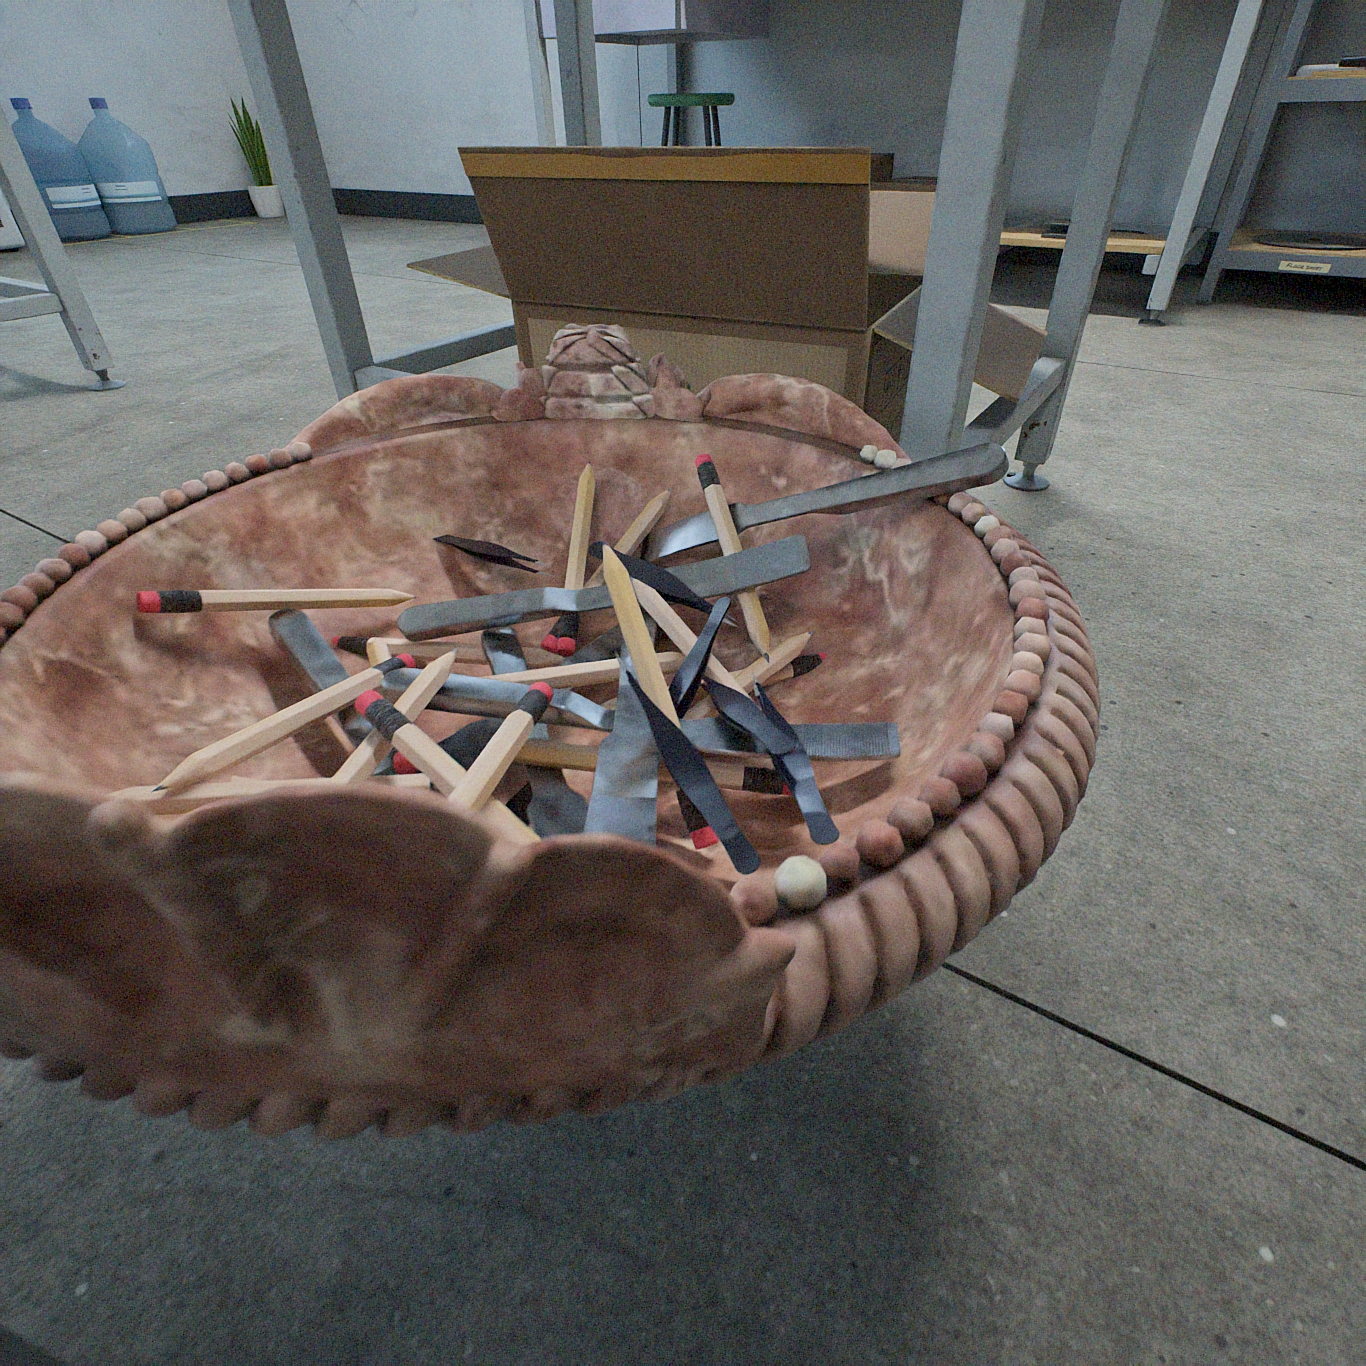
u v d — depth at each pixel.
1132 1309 0.340
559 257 0.781
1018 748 0.261
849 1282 0.349
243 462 1.187
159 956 0.160
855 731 0.357
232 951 0.143
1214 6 2.035
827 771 0.379
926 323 0.569
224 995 0.160
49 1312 0.345
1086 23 2.184
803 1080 0.422
